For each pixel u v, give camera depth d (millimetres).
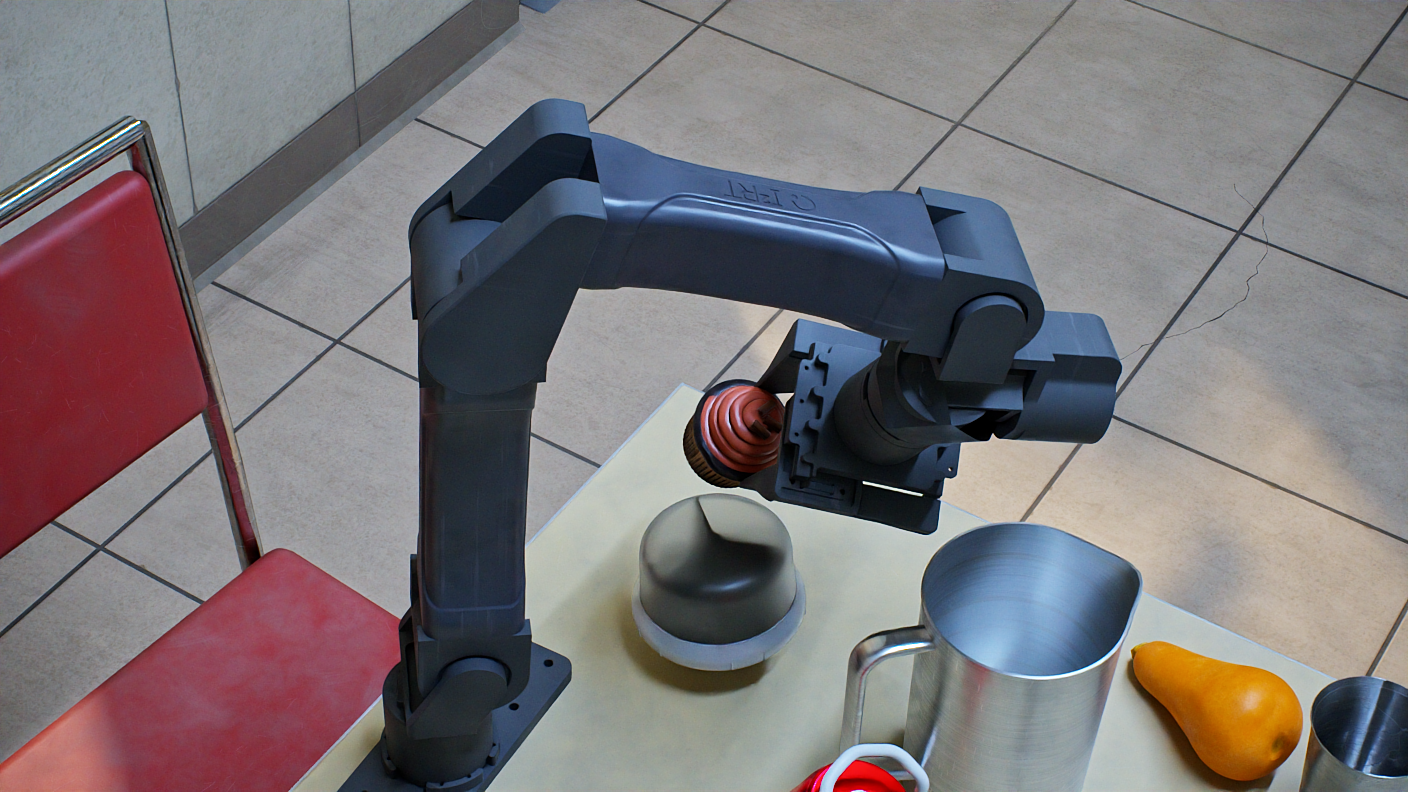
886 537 1576
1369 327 2886
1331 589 2568
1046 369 1238
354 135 3025
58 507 1717
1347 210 3052
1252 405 2777
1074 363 1248
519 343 1140
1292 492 2674
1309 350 2851
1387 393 2801
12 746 2344
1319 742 1338
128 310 1709
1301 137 3163
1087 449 2712
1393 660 2498
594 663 1486
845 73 3228
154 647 1847
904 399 1238
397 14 2998
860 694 1319
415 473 2641
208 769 1761
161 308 1735
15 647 2436
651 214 1122
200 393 1797
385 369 2762
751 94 3184
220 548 2548
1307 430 2749
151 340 1737
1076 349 1247
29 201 1613
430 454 1217
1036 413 1256
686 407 1659
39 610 2474
